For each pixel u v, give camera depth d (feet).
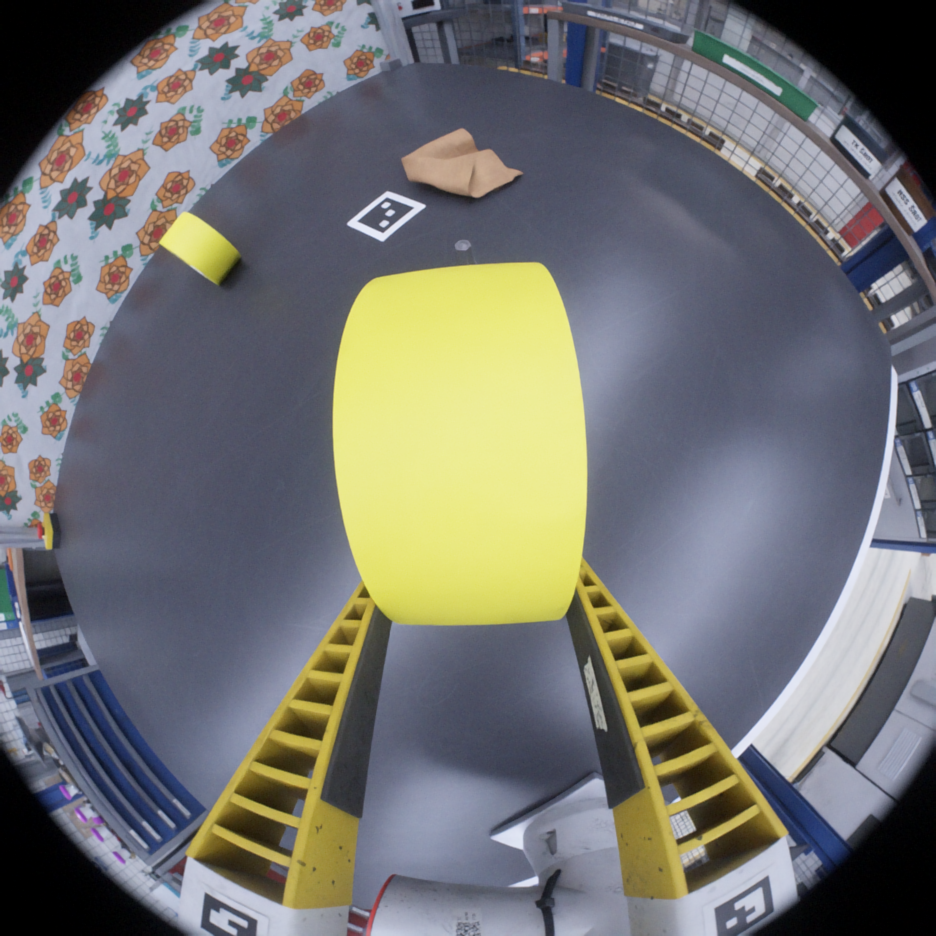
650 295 0.892
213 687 0.961
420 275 0.265
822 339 0.793
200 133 0.782
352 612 0.270
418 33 1.512
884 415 0.708
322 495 0.952
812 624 0.730
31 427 0.846
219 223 1.154
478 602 0.256
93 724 1.067
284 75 0.783
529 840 0.674
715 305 0.864
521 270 0.252
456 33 1.962
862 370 0.746
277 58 0.587
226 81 0.520
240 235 1.109
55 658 1.595
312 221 1.054
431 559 0.229
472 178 0.924
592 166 0.949
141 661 1.028
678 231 0.894
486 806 0.820
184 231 0.711
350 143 1.098
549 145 0.977
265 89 0.809
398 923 0.227
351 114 1.146
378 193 1.030
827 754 1.820
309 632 0.929
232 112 0.815
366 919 1.052
